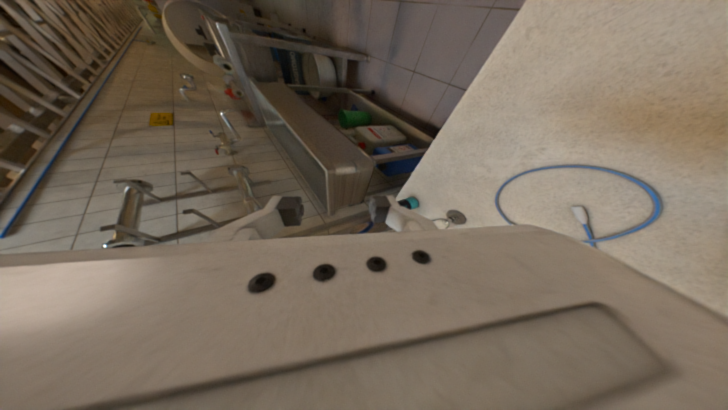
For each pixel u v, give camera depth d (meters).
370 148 0.904
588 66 0.203
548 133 0.254
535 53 0.231
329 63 1.284
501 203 0.353
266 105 1.126
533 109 0.256
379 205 0.095
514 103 0.270
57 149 0.800
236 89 1.093
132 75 1.540
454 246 0.060
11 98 0.994
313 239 0.057
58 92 1.209
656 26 0.164
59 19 1.582
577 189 0.255
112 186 0.713
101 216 0.619
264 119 1.273
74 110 1.031
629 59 0.181
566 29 0.204
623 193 0.222
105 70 1.515
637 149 0.200
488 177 0.352
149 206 0.679
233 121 1.272
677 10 0.154
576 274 0.054
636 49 0.176
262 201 0.794
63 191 0.661
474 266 0.052
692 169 0.179
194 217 0.679
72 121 0.958
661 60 0.169
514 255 0.059
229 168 0.766
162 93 1.392
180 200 0.722
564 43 0.209
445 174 0.435
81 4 1.833
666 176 0.193
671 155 0.185
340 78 1.320
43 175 0.688
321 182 0.905
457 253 0.057
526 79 0.249
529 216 0.322
